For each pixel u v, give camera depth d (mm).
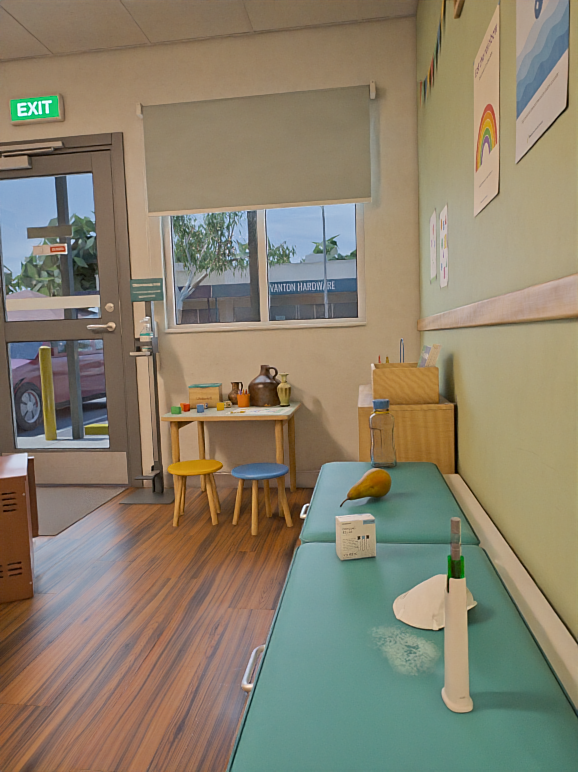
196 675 1504
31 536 2256
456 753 567
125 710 1370
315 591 931
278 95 3105
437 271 2404
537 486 1070
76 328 3473
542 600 981
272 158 3139
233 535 2574
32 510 2383
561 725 598
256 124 3134
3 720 1349
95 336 3461
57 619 1839
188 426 3430
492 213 1383
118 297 3417
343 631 805
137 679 1495
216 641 1671
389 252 3175
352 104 3055
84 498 3267
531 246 1073
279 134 3122
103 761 1205
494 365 1398
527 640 770
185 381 3406
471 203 1640
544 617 923
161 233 3359
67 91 3337
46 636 1734
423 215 2886
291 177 3135
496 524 1415
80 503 3166
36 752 1239
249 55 3178
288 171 3134
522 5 1091
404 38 3060
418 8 2901
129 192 3344
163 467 3476
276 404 3120
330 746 579
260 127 3132
